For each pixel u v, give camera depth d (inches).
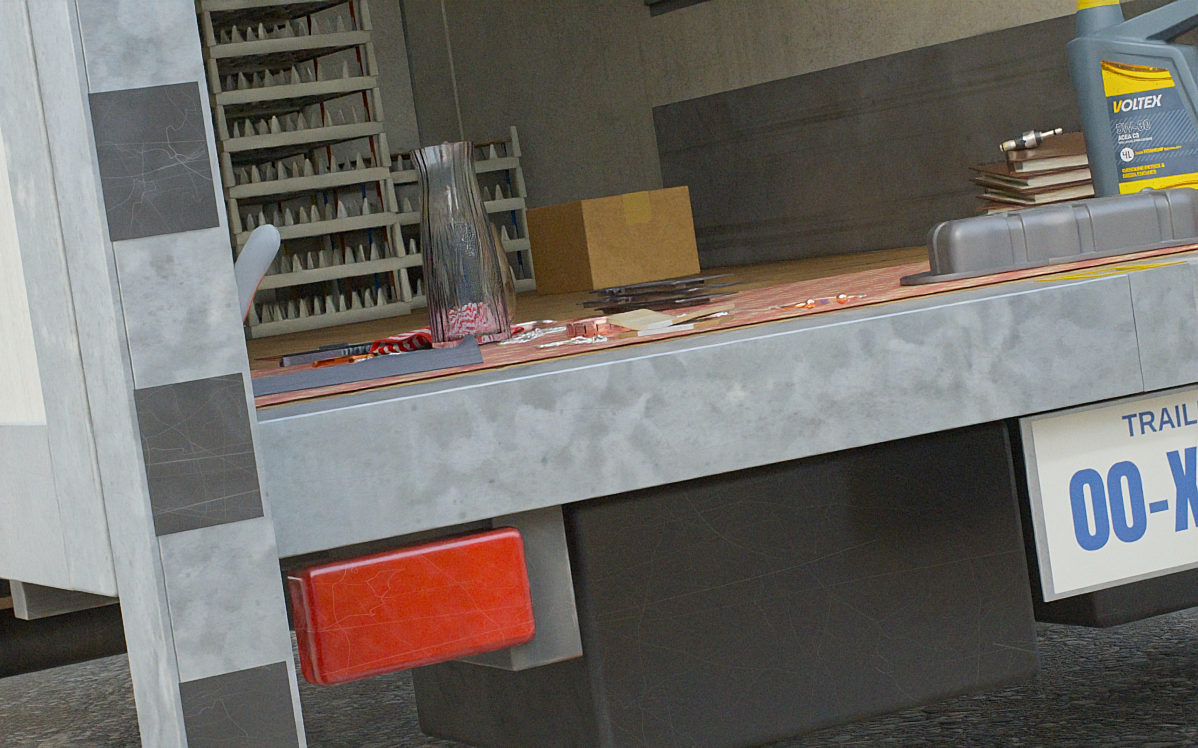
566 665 95.88
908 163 173.56
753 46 188.18
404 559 82.93
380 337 149.08
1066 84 158.19
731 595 96.41
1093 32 124.11
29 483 84.89
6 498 87.58
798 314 98.06
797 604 97.53
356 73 236.78
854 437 89.49
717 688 96.10
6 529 88.16
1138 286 94.45
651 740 94.96
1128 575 95.25
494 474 84.02
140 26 75.87
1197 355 95.46
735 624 96.45
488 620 84.05
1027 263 108.15
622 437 85.90
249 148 192.37
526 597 84.64
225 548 76.61
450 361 100.14
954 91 168.01
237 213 191.78
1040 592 108.61
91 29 75.27
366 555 82.70
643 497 95.06
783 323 94.67
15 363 84.86
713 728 96.00
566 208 187.82
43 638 114.63
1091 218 109.10
